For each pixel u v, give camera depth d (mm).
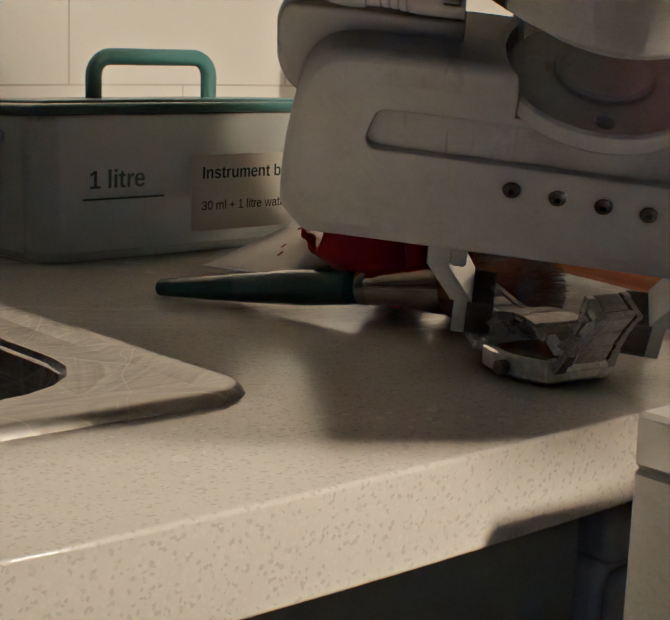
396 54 391
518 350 470
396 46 393
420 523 362
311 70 399
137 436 385
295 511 333
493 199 419
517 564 454
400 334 549
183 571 313
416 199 424
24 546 291
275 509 328
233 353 506
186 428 395
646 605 354
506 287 523
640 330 459
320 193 429
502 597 451
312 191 429
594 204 413
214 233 808
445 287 460
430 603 428
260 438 386
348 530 345
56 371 471
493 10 1211
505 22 405
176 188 784
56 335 521
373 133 412
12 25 913
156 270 723
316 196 430
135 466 355
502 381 464
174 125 775
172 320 573
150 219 775
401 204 426
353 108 404
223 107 793
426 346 524
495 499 381
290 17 401
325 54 395
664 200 407
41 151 877
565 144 385
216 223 807
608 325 439
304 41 406
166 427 396
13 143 735
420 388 452
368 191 425
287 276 588
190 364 466
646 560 353
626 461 419
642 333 459
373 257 584
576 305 628
